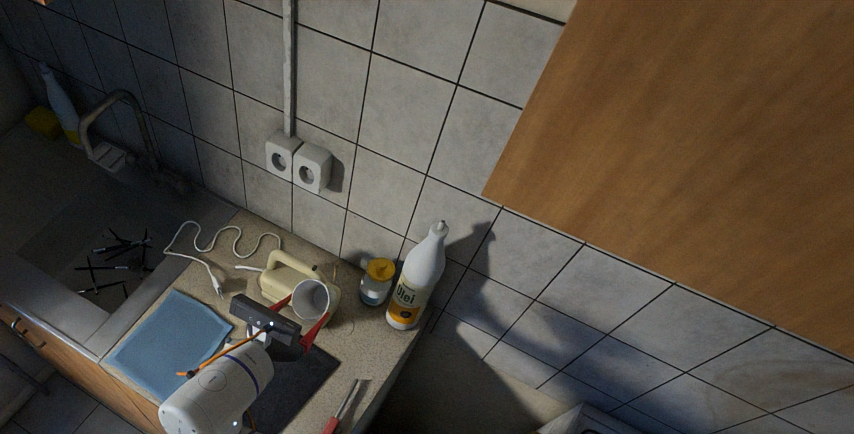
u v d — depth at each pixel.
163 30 0.849
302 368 0.978
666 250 0.367
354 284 1.057
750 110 0.275
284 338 0.663
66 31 1.006
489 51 0.576
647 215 0.355
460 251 0.859
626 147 0.327
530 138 0.359
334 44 0.684
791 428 0.753
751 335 0.670
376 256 1.006
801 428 0.744
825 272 0.318
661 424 0.914
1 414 1.892
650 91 0.295
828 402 0.683
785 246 0.319
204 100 0.931
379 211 0.896
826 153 0.271
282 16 0.696
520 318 0.906
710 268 0.359
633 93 0.301
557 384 0.997
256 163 0.991
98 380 1.289
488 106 0.628
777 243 0.321
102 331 1.039
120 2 0.855
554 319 0.858
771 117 0.273
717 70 0.270
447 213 0.808
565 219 0.395
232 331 1.022
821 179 0.281
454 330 1.054
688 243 0.354
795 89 0.258
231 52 0.801
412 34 0.612
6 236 1.151
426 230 0.866
